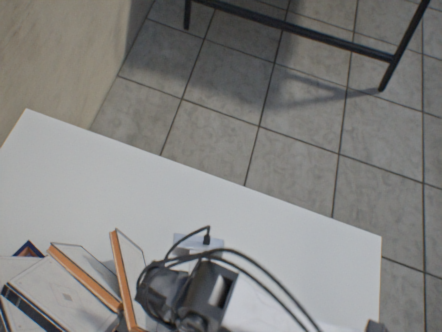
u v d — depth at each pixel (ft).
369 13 10.253
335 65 9.238
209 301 2.005
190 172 4.155
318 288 3.735
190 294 2.042
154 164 4.149
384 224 7.420
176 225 3.857
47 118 4.259
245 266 3.747
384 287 6.845
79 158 4.079
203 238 2.586
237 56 9.012
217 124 8.047
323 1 10.277
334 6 10.234
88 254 3.534
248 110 8.317
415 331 6.560
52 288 2.917
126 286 3.093
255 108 8.365
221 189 4.103
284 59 9.144
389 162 8.103
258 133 8.061
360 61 9.391
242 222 3.956
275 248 3.868
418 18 7.818
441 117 8.852
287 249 3.879
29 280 2.862
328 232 4.019
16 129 4.152
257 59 9.043
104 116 7.805
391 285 6.877
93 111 7.593
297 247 3.902
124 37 8.220
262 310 1.965
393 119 8.659
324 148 8.089
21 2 4.808
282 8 9.977
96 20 6.817
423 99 9.049
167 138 7.751
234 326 1.946
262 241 3.886
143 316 3.117
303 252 3.885
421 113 8.837
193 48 8.968
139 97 8.130
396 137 8.432
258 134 8.049
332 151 8.077
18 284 2.782
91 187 3.943
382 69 9.350
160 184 4.047
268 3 10.000
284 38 9.469
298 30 8.535
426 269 7.093
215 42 9.147
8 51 4.792
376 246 4.011
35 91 5.545
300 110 8.484
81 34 6.422
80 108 7.023
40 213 3.759
